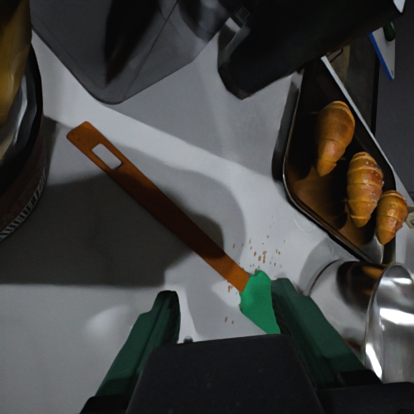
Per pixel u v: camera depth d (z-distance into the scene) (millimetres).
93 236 144
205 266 194
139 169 168
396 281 342
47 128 136
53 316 128
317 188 323
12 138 59
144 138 173
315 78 355
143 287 160
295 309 103
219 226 209
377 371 357
